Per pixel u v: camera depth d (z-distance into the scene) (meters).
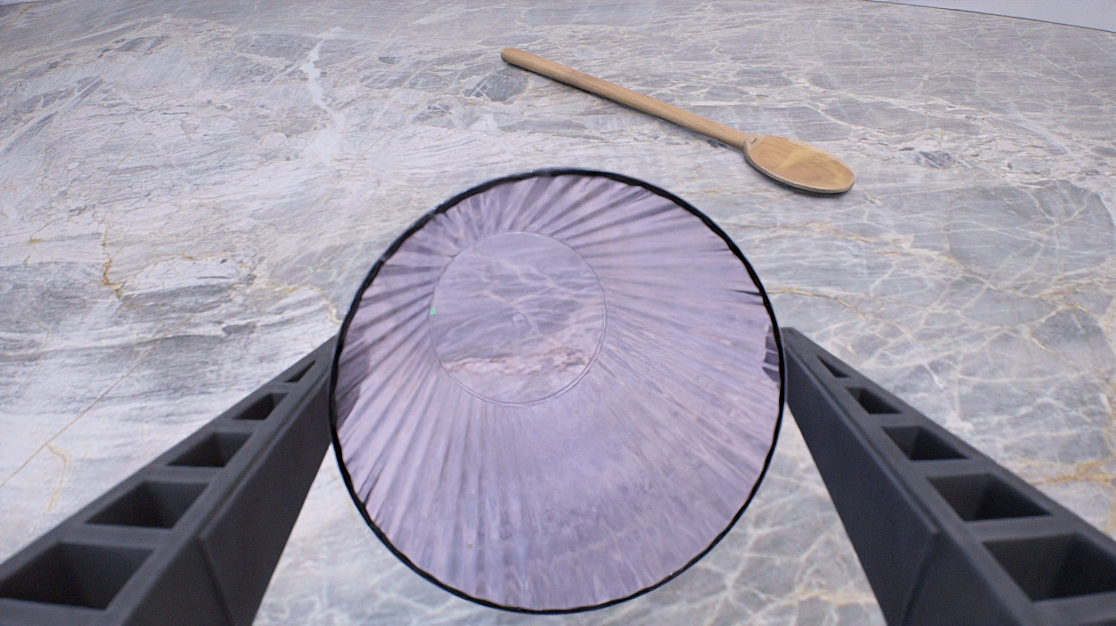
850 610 0.250
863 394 0.111
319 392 0.115
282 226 0.423
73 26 0.691
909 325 0.349
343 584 0.265
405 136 0.488
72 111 0.549
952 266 0.379
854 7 0.631
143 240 0.420
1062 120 0.489
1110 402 0.309
